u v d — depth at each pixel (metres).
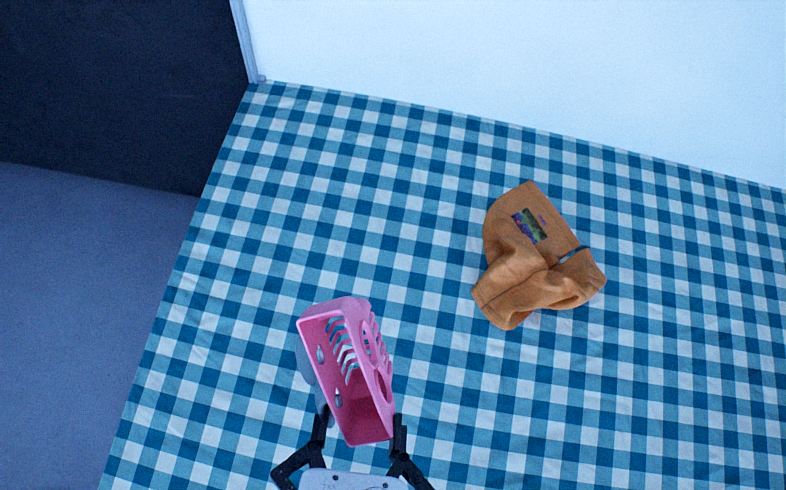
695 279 0.981
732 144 1.008
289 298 0.952
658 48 0.846
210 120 1.514
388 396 0.490
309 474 0.419
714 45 0.803
